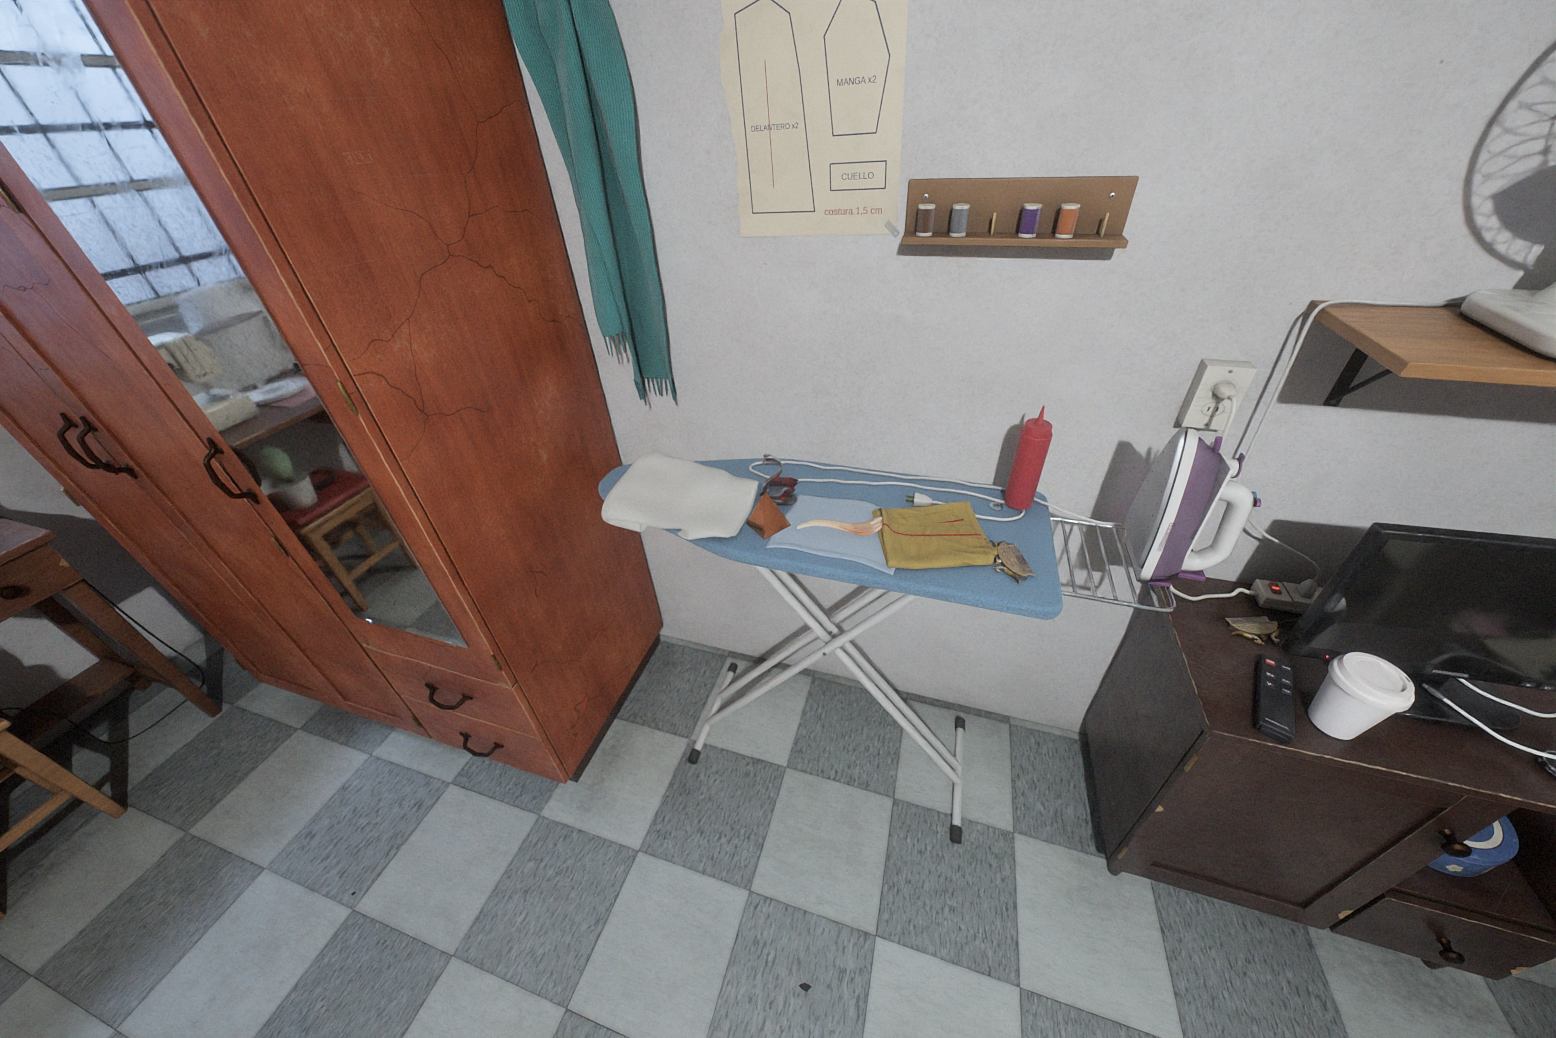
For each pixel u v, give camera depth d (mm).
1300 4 668
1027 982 1113
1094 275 895
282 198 656
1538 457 856
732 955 1169
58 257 780
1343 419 906
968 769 1469
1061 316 945
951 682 1581
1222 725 861
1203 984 1099
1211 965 1122
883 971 1137
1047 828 1343
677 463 1158
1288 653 898
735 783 1466
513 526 1098
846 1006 1095
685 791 1454
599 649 1466
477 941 1208
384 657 1275
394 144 773
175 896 1305
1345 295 814
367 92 730
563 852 1347
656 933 1206
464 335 927
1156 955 1139
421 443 877
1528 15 622
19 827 1297
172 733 1662
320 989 1153
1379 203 747
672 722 1620
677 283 1125
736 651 1817
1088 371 983
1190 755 933
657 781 1479
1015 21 751
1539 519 904
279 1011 1127
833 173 923
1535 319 642
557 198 1097
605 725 1587
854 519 1024
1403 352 658
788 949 1173
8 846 1415
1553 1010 1047
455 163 868
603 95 908
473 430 971
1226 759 901
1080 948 1153
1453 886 979
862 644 1603
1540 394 811
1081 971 1123
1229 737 851
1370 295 805
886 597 1463
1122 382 976
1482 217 725
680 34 876
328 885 1310
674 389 1256
